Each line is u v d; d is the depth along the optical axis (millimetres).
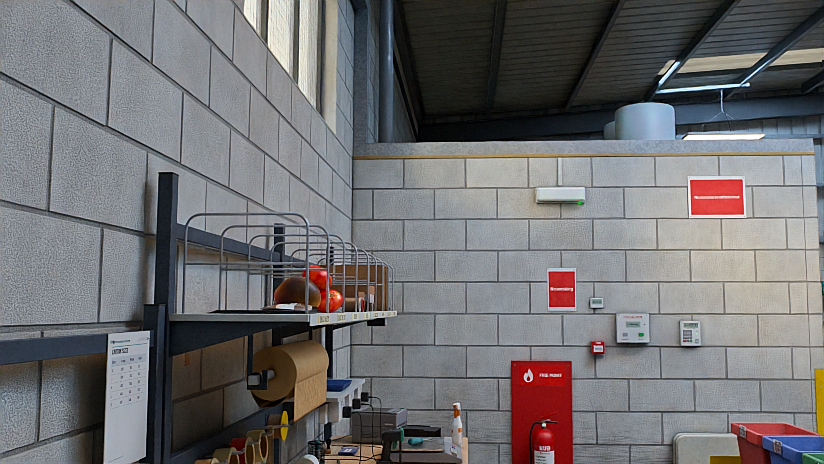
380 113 5865
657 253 5257
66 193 1536
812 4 9147
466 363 5279
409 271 5367
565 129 12946
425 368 5293
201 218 2331
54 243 1491
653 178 5311
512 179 5381
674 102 13170
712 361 5159
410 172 5438
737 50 10755
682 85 12402
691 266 5232
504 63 10682
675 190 5291
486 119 12977
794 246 5195
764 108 12741
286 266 3455
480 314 5306
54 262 1491
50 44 1476
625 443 5145
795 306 5155
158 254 1906
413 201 5414
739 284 5197
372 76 6689
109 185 1725
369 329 5346
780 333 5145
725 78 12148
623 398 5176
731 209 5246
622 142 5370
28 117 1399
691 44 10247
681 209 5275
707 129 13066
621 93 12655
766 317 5161
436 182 5417
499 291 5308
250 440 2319
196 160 2289
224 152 2559
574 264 5290
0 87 1313
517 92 12192
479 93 12106
